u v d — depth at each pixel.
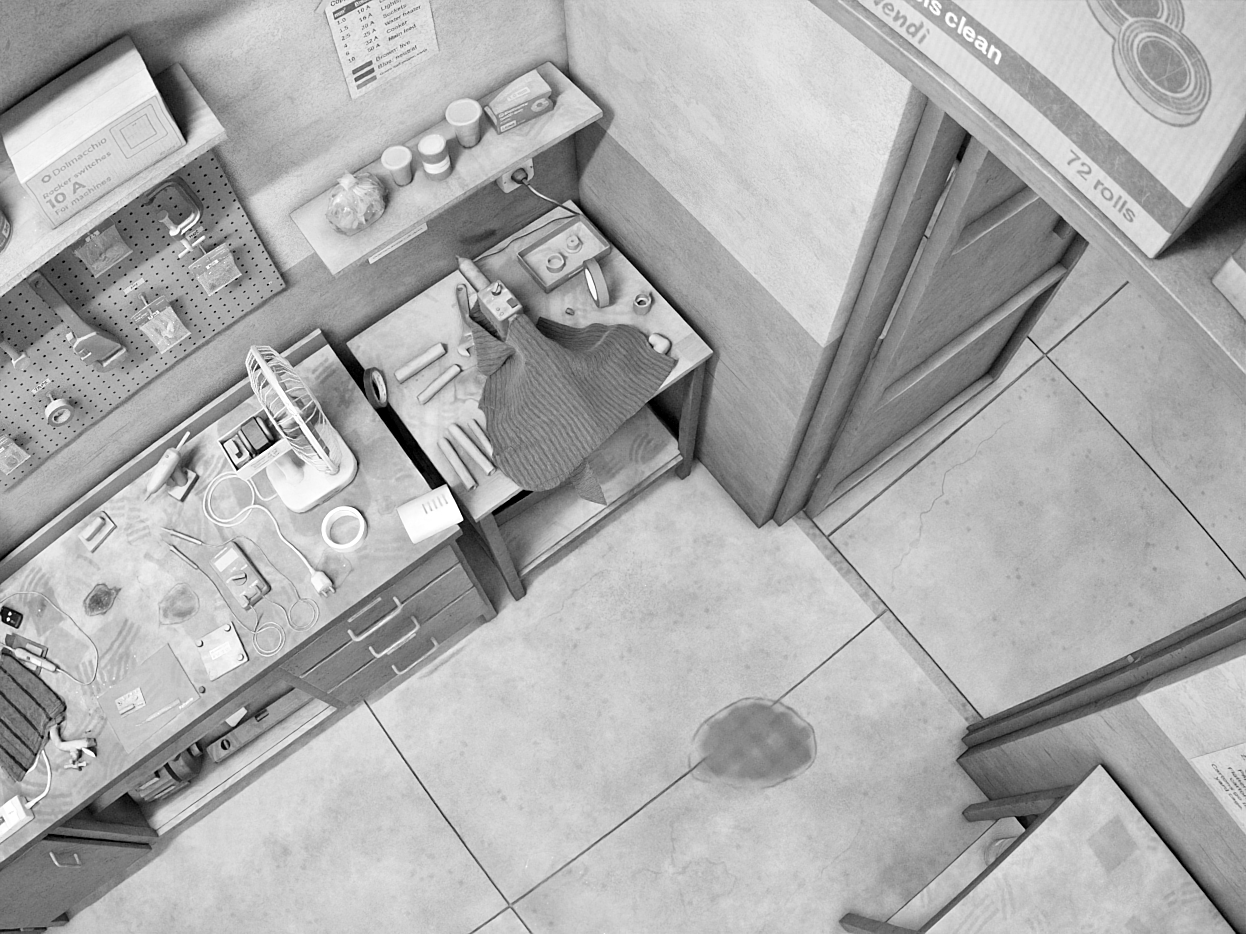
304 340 2.228
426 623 2.488
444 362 2.334
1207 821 1.649
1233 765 1.475
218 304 1.937
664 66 1.768
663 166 2.041
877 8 0.668
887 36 0.670
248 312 2.059
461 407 2.288
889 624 2.883
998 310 2.466
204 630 2.026
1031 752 2.218
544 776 2.729
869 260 1.707
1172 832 1.800
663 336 2.352
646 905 2.585
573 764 2.741
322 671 2.266
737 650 2.862
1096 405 3.152
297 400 1.911
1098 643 2.840
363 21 1.635
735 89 1.621
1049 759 2.149
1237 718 1.401
